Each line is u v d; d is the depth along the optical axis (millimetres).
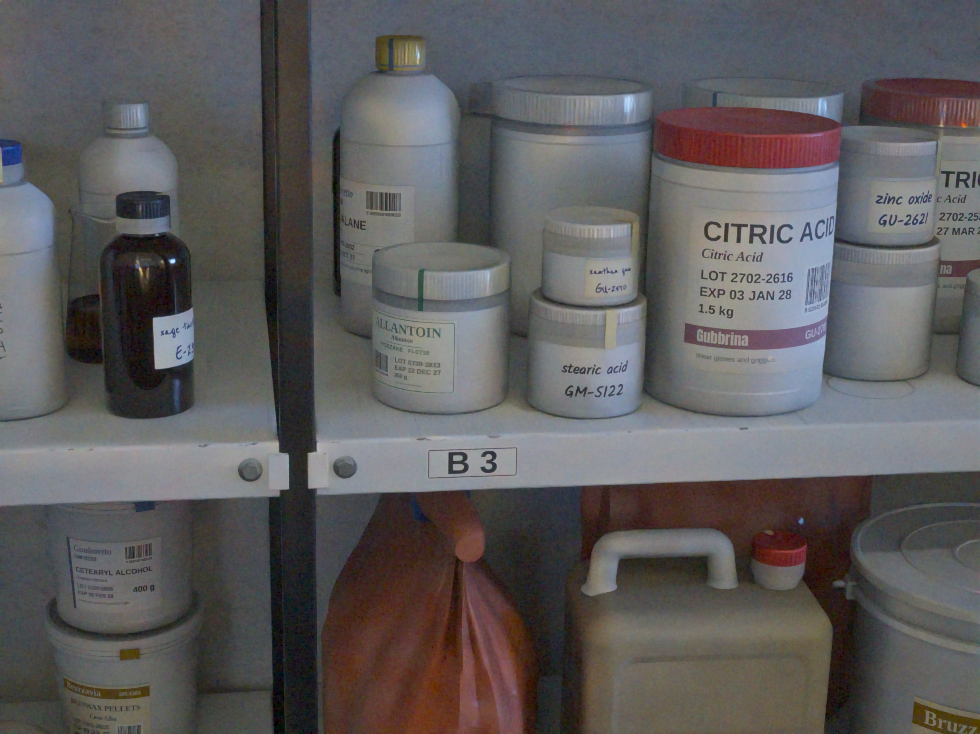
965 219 1286
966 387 1182
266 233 1411
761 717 1234
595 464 1078
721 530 1421
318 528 1542
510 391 1150
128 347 1061
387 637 1212
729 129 1067
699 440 1084
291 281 1009
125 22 1382
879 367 1184
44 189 1412
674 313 1105
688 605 1231
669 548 1247
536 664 1273
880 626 1251
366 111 1217
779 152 1053
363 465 1053
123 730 1394
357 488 1057
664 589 1258
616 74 1459
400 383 1097
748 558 1318
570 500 1573
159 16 1385
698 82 1308
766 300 1080
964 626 1193
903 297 1171
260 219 1449
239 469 1040
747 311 1082
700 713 1227
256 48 1405
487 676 1172
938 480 1628
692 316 1095
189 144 1420
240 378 1165
